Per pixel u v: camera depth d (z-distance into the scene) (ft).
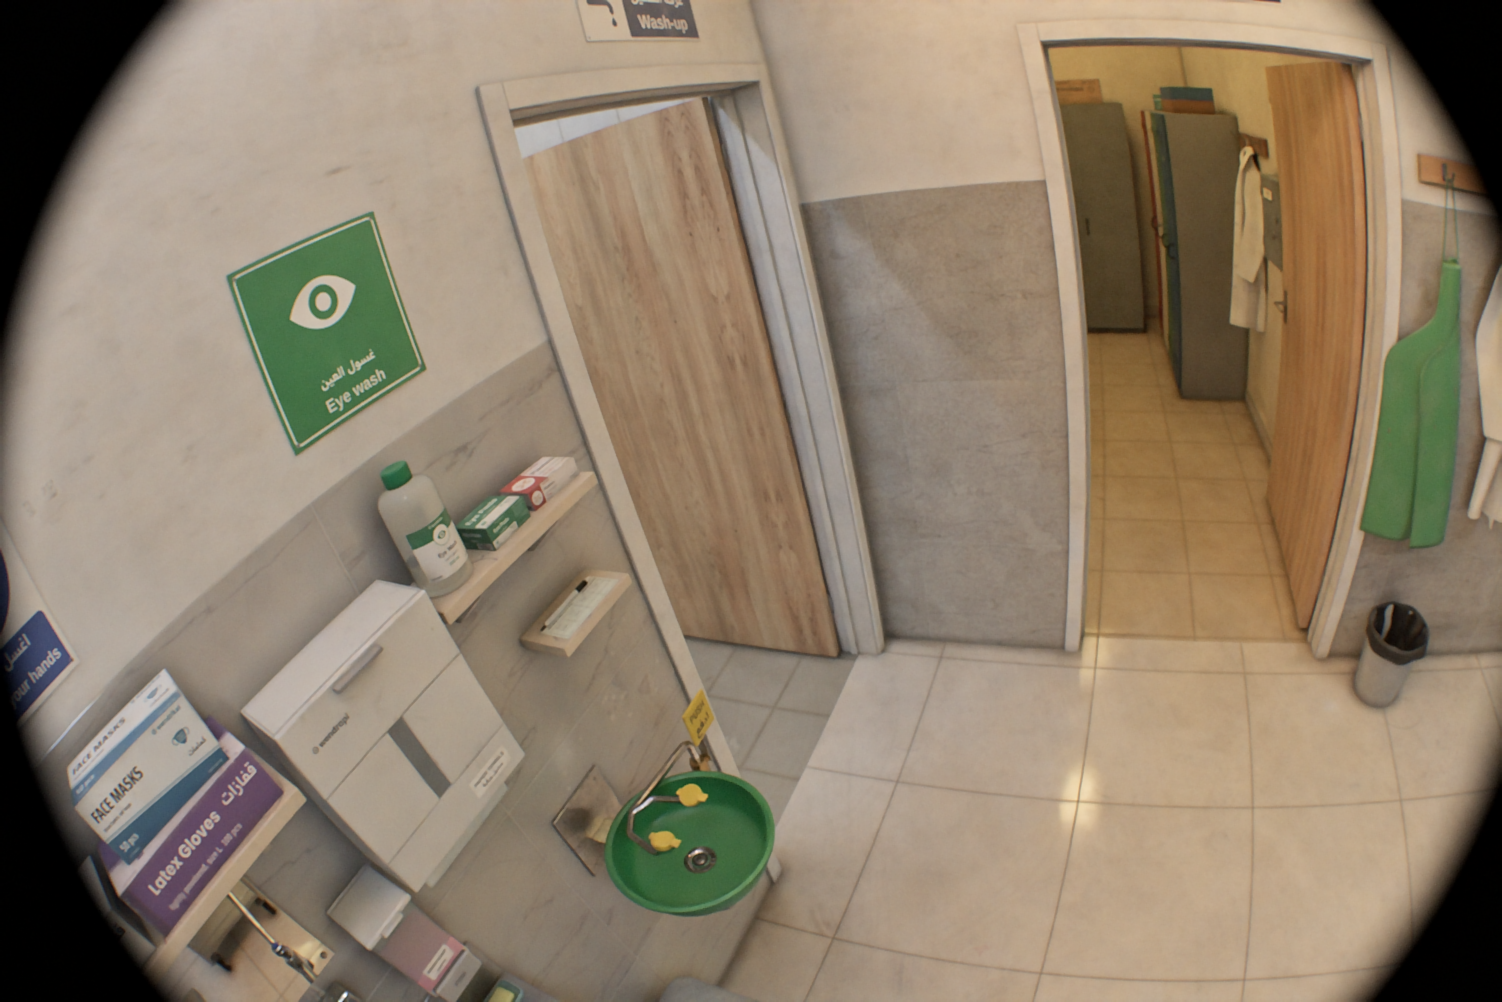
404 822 2.324
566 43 3.430
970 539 7.795
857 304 6.828
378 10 2.250
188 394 1.840
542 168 6.761
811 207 6.437
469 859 3.050
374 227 2.528
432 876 2.626
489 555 2.914
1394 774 4.701
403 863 2.287
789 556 8.340
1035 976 4.702
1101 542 9.628
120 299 1.515
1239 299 10.086
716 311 6.931
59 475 1.352
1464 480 4.571
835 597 8.605
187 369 1.825
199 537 1.911
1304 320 6.748
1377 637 5.285
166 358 1.736
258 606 2.145
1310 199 5.702
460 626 3.119
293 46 1.920
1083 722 7.036
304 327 2.284
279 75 1.908
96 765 1.242
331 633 2.376
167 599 1.773
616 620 4.211
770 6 5.370
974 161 5.567
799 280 6.545
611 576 3.800
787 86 5.805
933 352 6.782
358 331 2.531
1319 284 5.943
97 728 1.426
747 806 3.805
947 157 5.646
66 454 1.376
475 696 2.730
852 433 7.679
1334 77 3.948
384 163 2.516
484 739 2.761
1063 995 4.445
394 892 2.315
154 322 1.666
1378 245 4.234
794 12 5.334
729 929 5.524
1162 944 4.505
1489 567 4.726
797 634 9.035
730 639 9.663
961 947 5.186
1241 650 7.076
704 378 7.448
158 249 1.625
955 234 6.031
